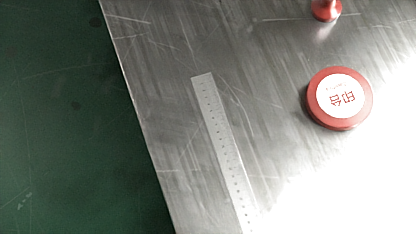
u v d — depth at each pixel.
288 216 0.662
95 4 1.707
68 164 1.531
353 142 0.694
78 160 1.535
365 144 0.693
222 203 0.667
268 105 0.711
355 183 0.676
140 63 0.731
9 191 1.505
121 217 1.481
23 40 1.663
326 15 0.740
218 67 0.729
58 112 1.584
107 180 1.516
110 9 0.759
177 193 0.671
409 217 0.662
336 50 0.738
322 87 0.698
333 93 0.695
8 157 1.538
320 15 0.741
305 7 0.761
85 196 1.500
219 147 0.690
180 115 0.706
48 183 1.513
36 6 1.704
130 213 1.485
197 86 0.719
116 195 1.501
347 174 0.680
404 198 0.670
